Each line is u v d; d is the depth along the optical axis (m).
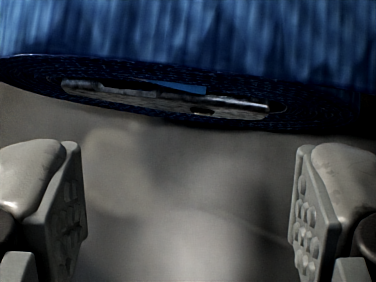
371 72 0.124
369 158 0.089
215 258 0.182
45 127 0.195
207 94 0.151
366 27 0.125
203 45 0.130
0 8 0.149
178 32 0.131
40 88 0.174
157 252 0.185
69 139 0.194
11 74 0.160
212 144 0.187
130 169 0.190
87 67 0.144
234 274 0.181
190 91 0.144
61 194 0.089
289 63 0.127
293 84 0.129
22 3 0.141
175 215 0.186
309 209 0.085
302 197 0.093
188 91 0.144
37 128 0.196
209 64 0.129
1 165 0.093
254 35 0.128
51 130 0.195
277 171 0.182
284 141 0.183
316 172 0.088
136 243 0.187
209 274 0.182
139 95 0.154
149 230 0.186
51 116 0.195
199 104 0.152
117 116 0.192
